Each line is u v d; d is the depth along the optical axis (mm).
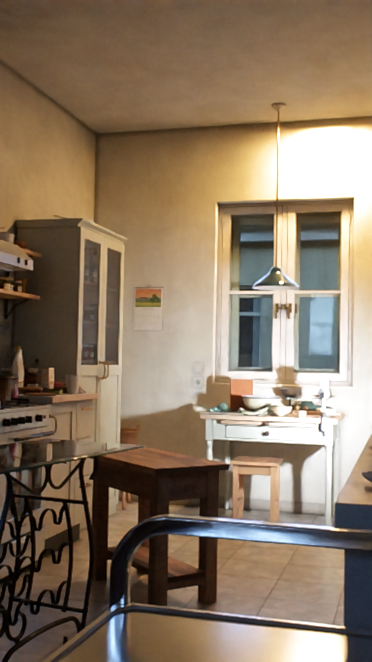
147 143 6242
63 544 2857
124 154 6291
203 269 6066
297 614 3429
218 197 6061
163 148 6203
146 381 6149
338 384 5814
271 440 5218
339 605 3576
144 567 3616
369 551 1105
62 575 3973
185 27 4305
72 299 4925
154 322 6150
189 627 1052
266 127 5984
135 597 3628
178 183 6155
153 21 4237
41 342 4969
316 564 4299
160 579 3424
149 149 6235
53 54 4724
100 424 5277
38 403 4209
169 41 4497
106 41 4515
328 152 5846
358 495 1185
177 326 6101
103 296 5309
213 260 6048
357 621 1105
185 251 6113
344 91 5254
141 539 1125
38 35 4452
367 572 1104
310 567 4234
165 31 4362
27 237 5031
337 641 1010
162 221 6176
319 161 5862
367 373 5693
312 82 5100
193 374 6048
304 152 5896
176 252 6132
